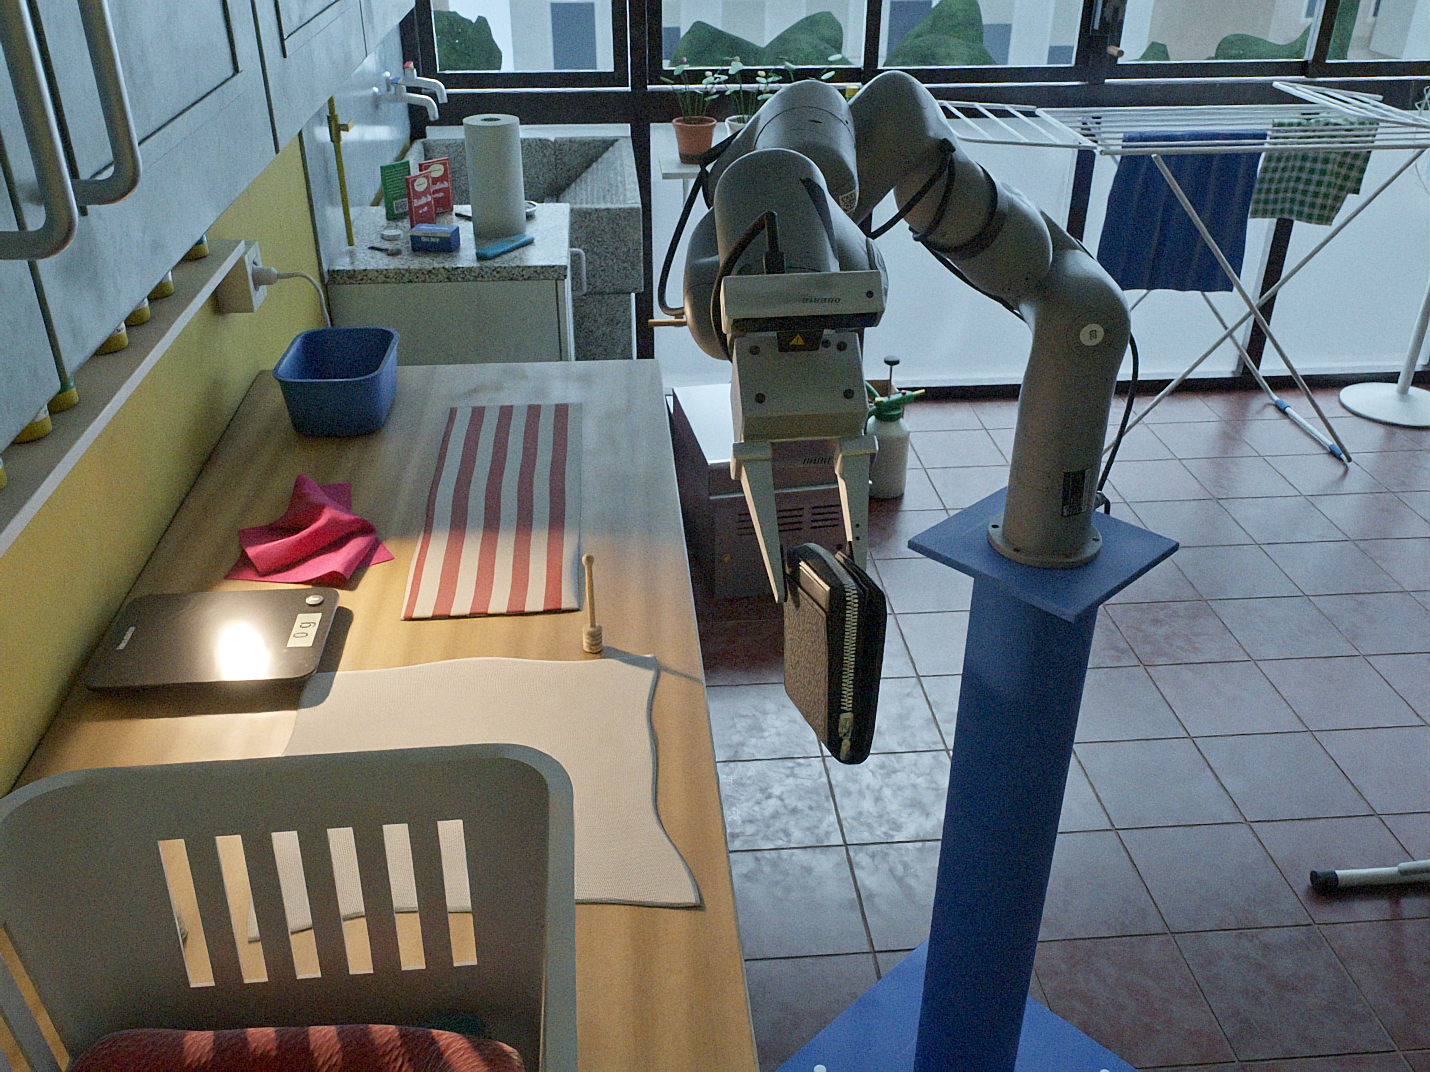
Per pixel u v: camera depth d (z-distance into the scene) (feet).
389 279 8.035
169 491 5.044
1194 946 6.970
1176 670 9.240
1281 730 8.633
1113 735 8.578
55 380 1.621
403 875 3.340
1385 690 9.038
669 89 11.882
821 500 9.816
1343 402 13.456
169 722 3.907
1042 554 4.556
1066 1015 6.563
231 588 4.590
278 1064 2.584
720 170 3.582
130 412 4.667
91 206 1.738
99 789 2.578
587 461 5.515
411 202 8.576
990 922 5.362
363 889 2.747
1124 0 11.778
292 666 4.066
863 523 2.345
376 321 8.162
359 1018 2.892
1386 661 9.352
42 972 2.564
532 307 8.204
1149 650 9.461
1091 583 4.446
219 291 5.740
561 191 11.990
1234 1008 6.608
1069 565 4.529
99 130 1.798
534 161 11.833
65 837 2.598
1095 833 7.744
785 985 6.721
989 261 4.058
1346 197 11.837
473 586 4.592
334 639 4.306
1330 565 10.559
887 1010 6.533
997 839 5.141
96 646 4.281
